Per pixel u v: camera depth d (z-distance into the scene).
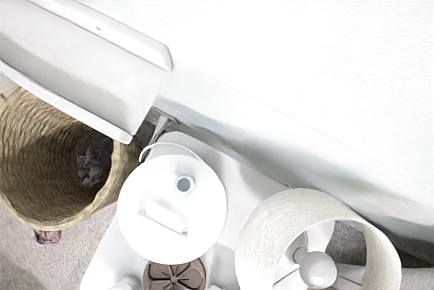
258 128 0.497
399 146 0.282
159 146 0.762
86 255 1.246
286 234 0.410
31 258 1.219
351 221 1.253
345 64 0.199
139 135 1.336
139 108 0.372
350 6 0.149
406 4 0.128
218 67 0.320
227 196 0.755
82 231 1.260
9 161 0.879
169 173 0.507
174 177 0.505
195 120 0.755
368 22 0.153
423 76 0.169
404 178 0.366
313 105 0.291
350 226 1.338
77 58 0.376
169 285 0.699
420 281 0.518
